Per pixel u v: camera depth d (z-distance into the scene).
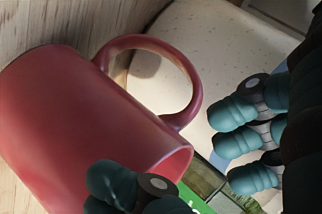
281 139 0.075
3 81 0.186
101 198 0.095
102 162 0.096
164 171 0.215
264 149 0.131
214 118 0.122
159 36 0.256
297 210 0.062
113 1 0.218
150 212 0.085
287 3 0.338
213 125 0.124
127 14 0.237
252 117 0.119
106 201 0.095
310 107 0.073
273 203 0.227
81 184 0.155
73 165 0.159
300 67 0.084
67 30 0.206
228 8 0.257
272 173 0.128
